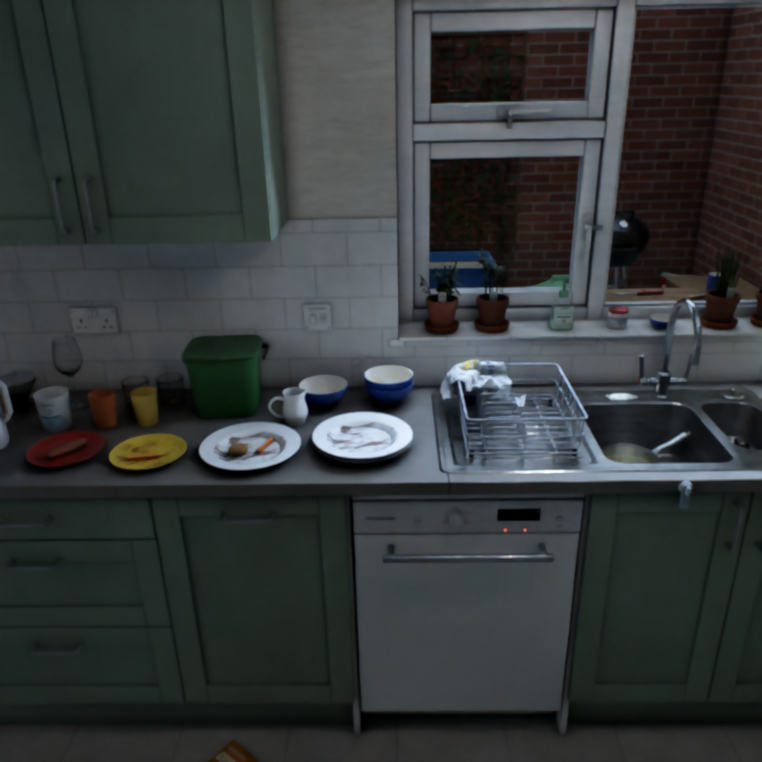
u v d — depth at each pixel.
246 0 1.605
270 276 2.170
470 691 2.074
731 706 2.155
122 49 1.655
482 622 1.972
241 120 1.706
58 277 2.181
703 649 1.985
